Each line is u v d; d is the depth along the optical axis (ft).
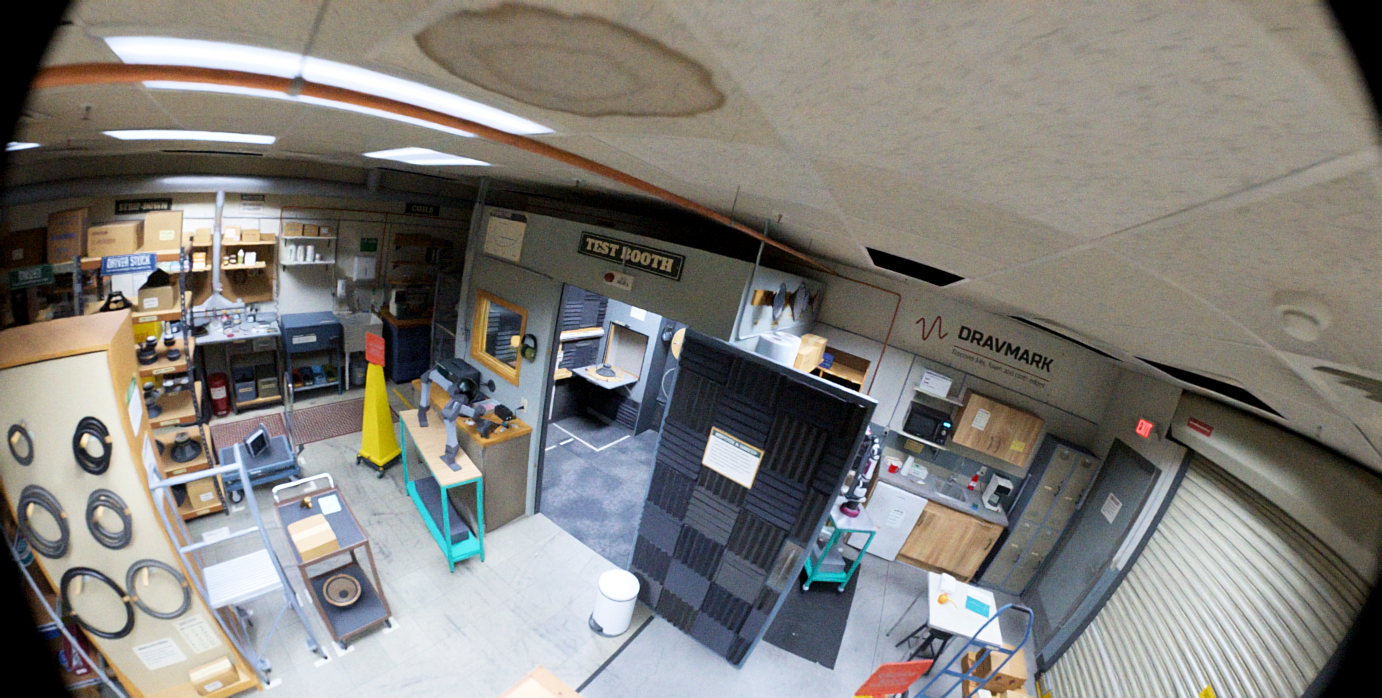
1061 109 0.782
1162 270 1.320
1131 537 5.866
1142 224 1.068
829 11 0.857
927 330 12.437
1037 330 10.298
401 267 15.138
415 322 14.722
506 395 10.160
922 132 1.454
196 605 1.916
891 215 3.352
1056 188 1.312
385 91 2.067
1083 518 8.737
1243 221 0.476
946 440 12.423
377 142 4.809
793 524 6.216
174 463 3.714
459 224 17.140
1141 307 2.182
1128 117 0.595
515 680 5.553
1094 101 0.644
